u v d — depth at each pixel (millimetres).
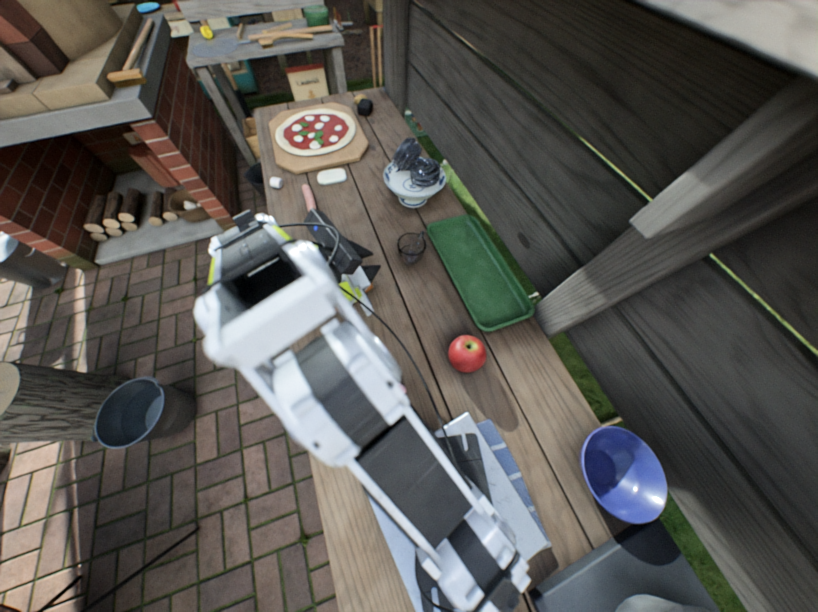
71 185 1571
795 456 266
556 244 504
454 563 205
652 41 277
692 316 322
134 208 1658
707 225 237
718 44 234
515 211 588
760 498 307
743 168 152
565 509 381
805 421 252
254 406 1244
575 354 1391
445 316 528
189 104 1497
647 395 412
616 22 302
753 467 304
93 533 1004
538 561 353
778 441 276
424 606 310
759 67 216
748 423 297
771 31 113
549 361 487
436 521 210
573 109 387
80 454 1132
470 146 674
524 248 599
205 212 1693
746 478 317
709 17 128
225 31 1453
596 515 377
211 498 1067
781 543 297
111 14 1133
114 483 1084
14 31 829
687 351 339
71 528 1007
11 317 1443
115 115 999
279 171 734
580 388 1307
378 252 601
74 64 989
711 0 126
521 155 517
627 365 432
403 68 871
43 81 921
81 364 1320
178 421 1113
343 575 344
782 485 282
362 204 673
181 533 1011
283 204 671
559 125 423
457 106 671
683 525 1038
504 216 632
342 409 142
